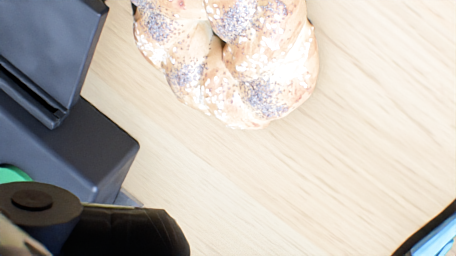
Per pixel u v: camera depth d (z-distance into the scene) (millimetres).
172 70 300
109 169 367
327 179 331
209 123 350
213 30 278
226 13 264
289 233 369
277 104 291
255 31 265
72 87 354
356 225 339
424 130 285
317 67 284
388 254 340
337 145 315
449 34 253
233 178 365
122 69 359
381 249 340
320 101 305
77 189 365
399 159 301
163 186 401
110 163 370
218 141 354
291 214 359
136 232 90
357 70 285
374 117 295
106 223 90
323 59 291
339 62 287
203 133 356
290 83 282
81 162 363
